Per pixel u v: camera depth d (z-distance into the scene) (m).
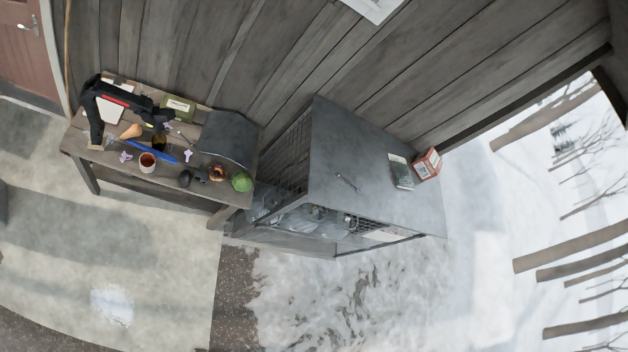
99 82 0.710
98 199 1.548
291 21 0.973
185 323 1.565
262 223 1.575
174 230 1.802
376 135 1.488
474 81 1.121
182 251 1.775
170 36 1.026
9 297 0.858
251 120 1.586
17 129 1.248
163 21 0.947
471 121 1.395
